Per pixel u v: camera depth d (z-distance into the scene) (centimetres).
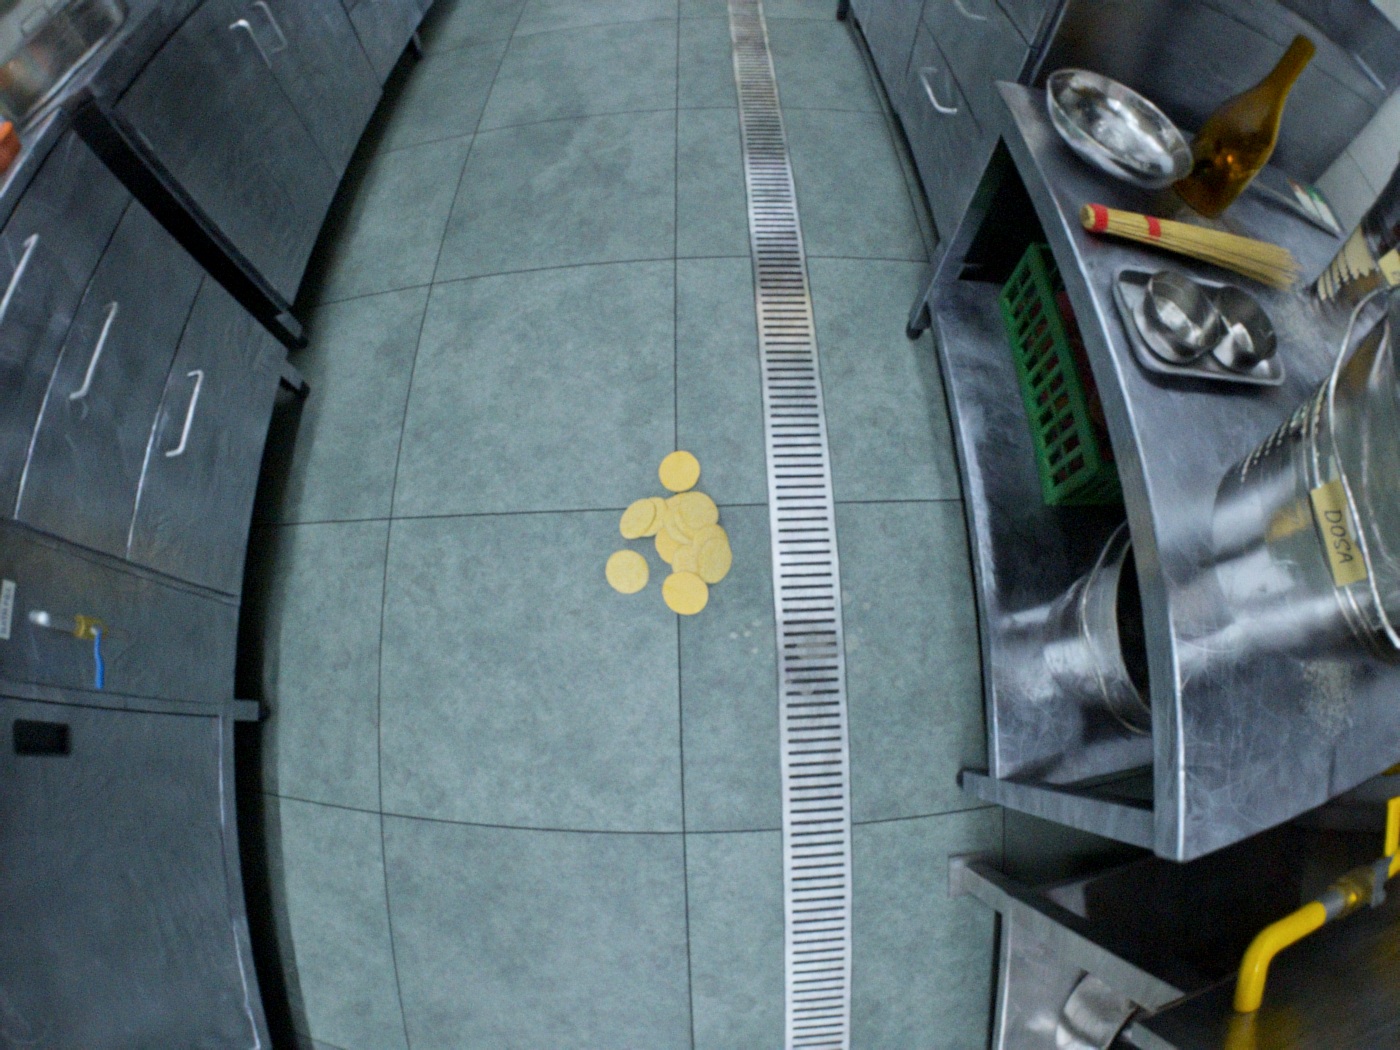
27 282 38.5
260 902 89.6
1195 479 45.6
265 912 89.1
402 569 107.8
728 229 127.0
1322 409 29.9
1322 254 55.2
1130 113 55.5
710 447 113.2
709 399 115.8
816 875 93.5
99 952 41.6
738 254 125.0
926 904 91.5
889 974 88.1
